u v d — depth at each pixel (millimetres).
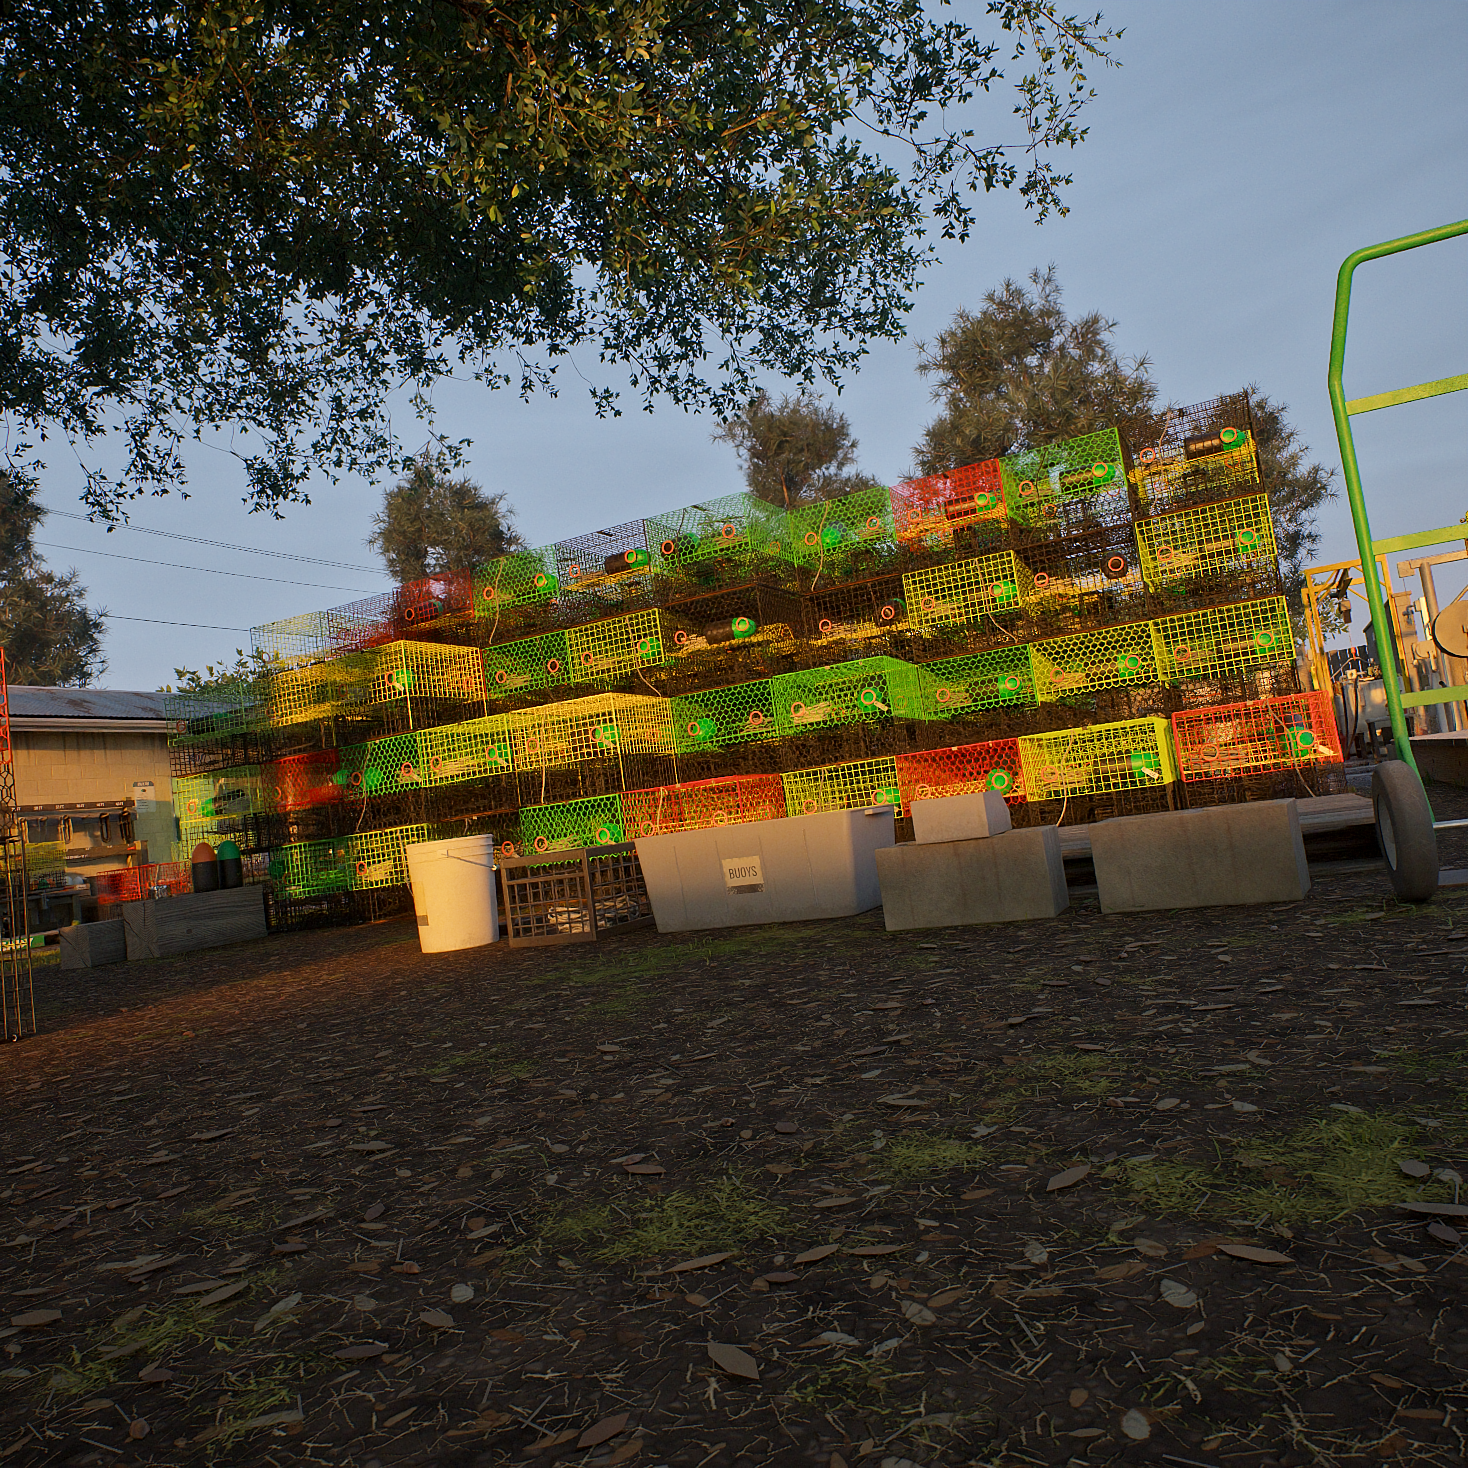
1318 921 1860
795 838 3080
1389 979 1386
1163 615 5578
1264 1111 952
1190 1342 594
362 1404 651
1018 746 5229
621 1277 785
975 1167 911
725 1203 907
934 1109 1093
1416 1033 1128
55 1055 2405
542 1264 830
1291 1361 563
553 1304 755
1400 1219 708
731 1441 560
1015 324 28004
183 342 7716
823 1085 1245
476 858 3747
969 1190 861
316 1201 1068
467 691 6450
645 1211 914
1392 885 2205
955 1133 1008
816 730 6268
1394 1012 1223
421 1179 1093
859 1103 1151
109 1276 935
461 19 4712
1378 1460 477
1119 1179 841
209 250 8058
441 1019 2154
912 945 2288
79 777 14996
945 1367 603
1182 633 6495
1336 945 1657
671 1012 1871
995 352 26713
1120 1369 577
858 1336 651
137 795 15714
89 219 7846
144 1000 3410
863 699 5584
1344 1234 697
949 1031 1433
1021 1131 988
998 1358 605
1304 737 4689
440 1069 1647
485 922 3745
